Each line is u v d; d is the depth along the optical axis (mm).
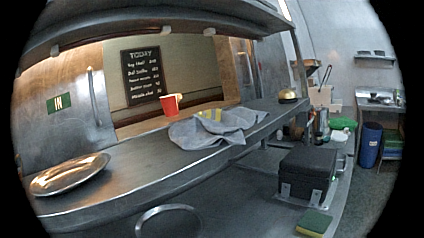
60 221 98
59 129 310
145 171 240
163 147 345
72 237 249
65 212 111
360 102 1232
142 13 259
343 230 636
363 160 1231
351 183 1130
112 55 1610
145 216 424
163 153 310
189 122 381
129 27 282
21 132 183
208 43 2516
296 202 401
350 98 1677
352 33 1279
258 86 795
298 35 1511
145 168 251
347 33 1359
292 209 381
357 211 711
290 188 430
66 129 327
